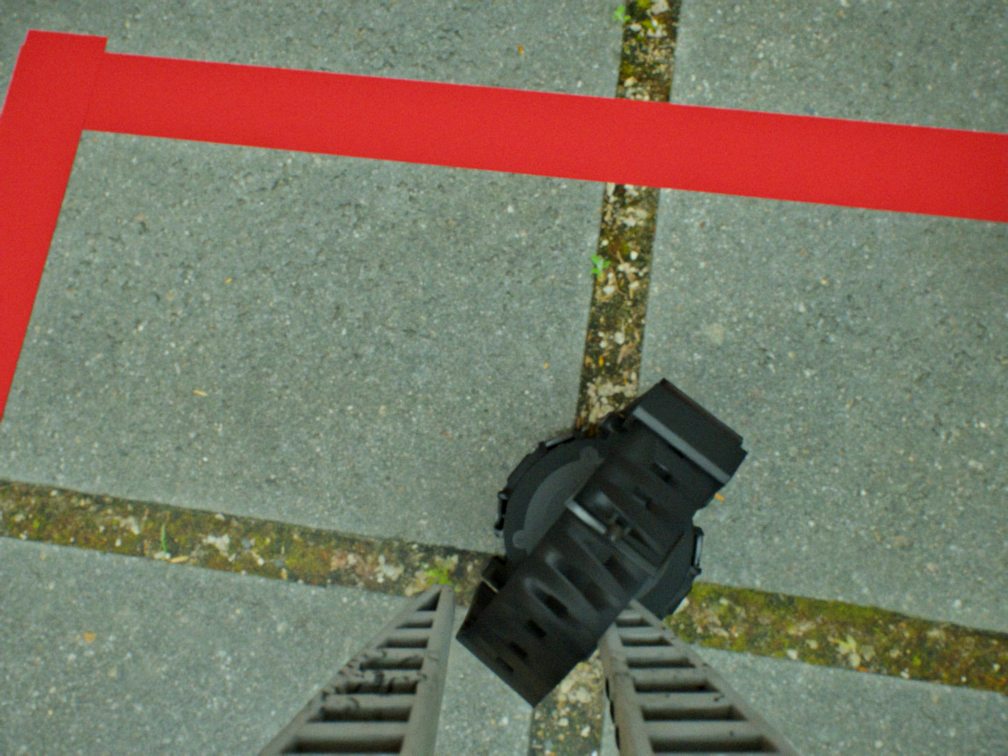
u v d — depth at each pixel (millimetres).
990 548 202
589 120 235
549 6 244
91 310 232
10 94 249
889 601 201
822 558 204
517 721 200
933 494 206
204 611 211
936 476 207
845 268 220
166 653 210
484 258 228
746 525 207
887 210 223
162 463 221
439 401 220
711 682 130
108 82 248
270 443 220
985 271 218
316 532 214
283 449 219
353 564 211
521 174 233
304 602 210
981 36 233
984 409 210
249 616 210
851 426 211
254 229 234
